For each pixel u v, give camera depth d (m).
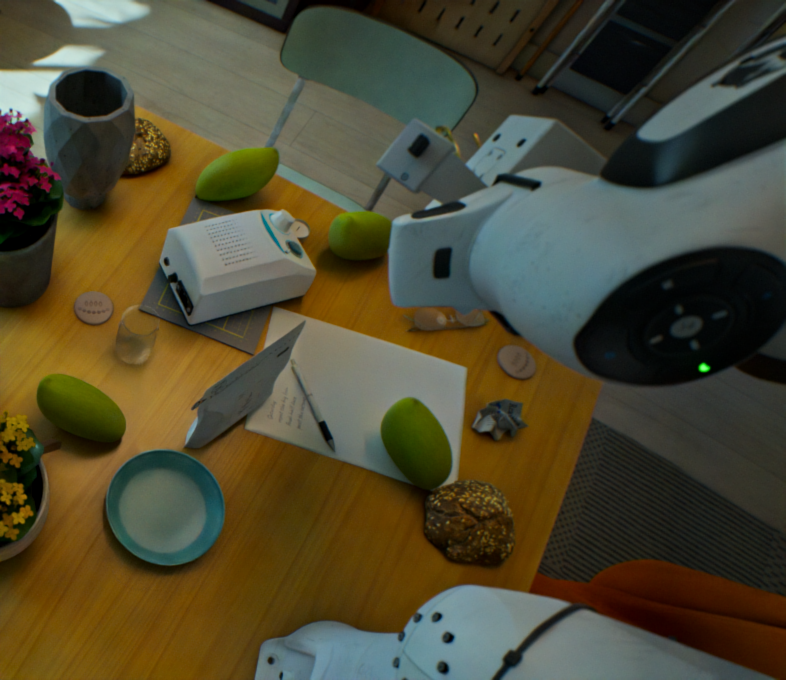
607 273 0.216
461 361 0.717
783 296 0.188
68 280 0.759
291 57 0.990
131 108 0.648
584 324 0.227
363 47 0.928
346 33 0.922
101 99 0.708
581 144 0.318
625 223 0.220
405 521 0.644
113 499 0.642
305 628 0.597
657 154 0.219
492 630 0.251
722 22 1.567
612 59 1.744
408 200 1.769
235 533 0.641
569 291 0.232
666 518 1.397
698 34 1.584
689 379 0.221
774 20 1.445
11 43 2.032
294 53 0.982
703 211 0.198
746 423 1.498
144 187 0.816
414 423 0.604
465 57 2.023
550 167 0.309
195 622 0.608
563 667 0.228
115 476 0.639
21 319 0.738
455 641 0.261
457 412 0.691
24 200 0.567
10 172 0.553
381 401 0.696
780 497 1.421
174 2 2.119
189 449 0.676
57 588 0.622
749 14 1.517
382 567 0.627
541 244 0.256
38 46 2.025
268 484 0.661
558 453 0.672
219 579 0.624
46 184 0.580
